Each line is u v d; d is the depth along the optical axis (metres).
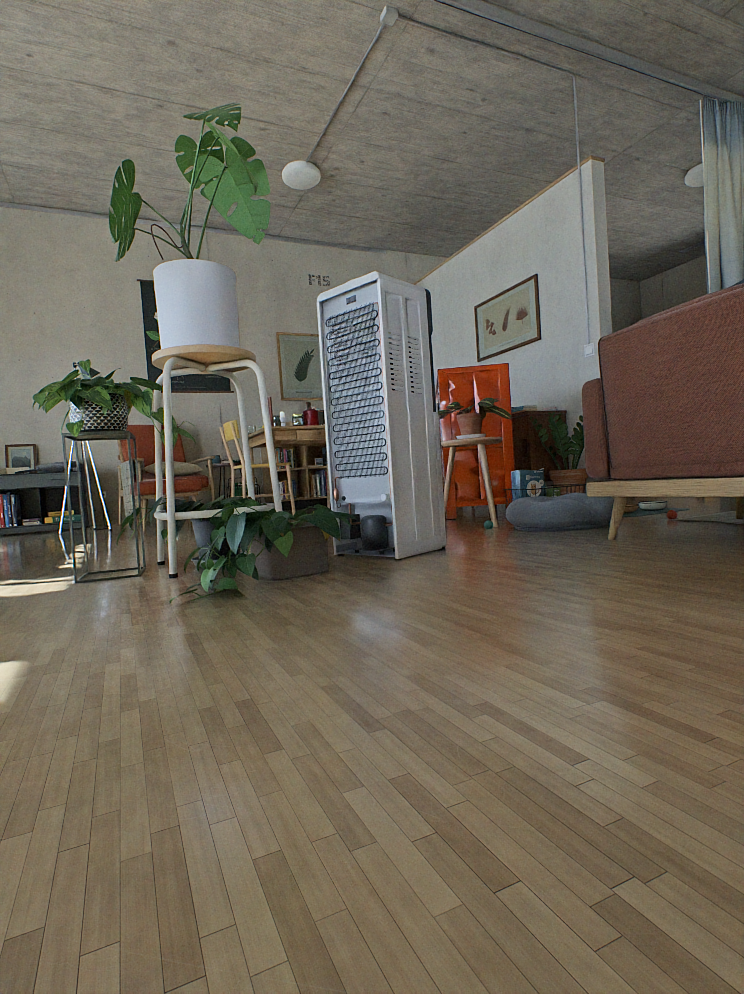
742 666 0.727
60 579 1.933
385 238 6.362
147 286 5.545
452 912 0.353
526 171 5.127
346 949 0.330
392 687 0.736
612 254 7.324
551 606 1.104
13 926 0.366
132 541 3.293
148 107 3.939
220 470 5.512
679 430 1.665
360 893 0.374
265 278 6.062
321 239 6.275
